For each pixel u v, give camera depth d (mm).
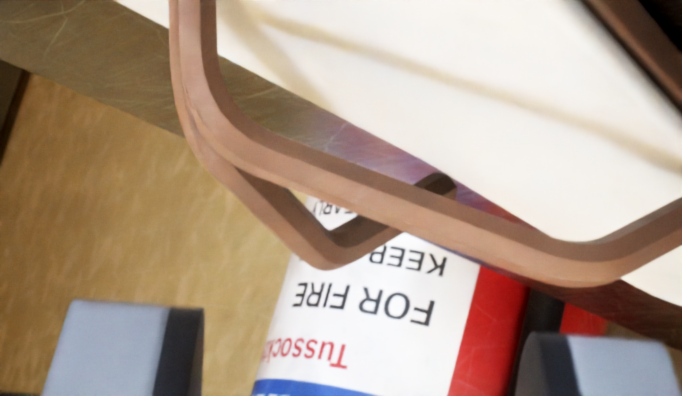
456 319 651
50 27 398
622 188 344
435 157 359
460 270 656
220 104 288
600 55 280
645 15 290
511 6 267
